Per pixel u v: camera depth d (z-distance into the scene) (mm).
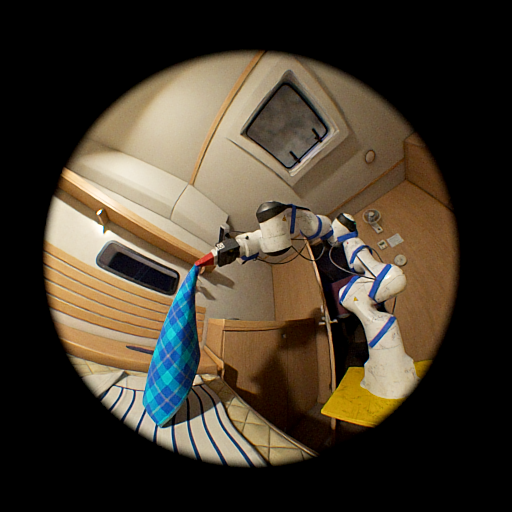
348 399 113
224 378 354
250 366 453
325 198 847
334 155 517
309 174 689
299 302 1244
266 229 324
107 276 316
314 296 1109
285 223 315
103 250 320
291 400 418
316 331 918
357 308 254
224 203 960
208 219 923
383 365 112
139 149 362
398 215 509
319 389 564
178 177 677
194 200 813
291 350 656
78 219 201
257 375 439
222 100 286
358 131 317
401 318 357
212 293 869
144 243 548
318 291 1090
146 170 483
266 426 78
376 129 248
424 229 307
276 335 654
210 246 1032
